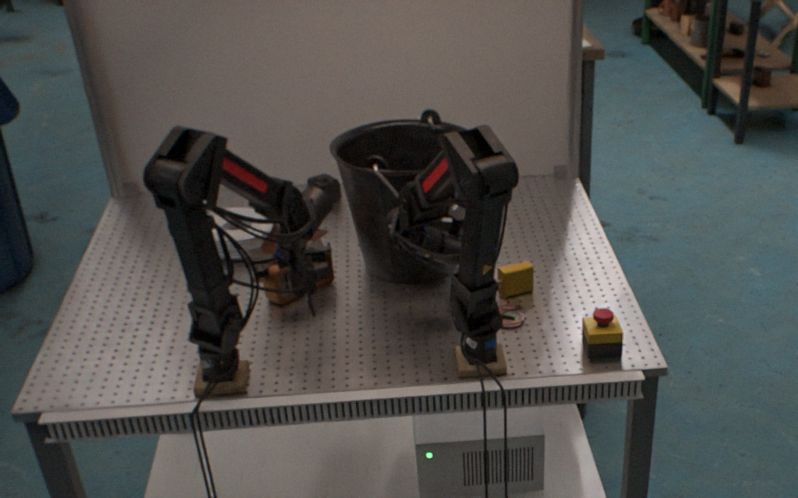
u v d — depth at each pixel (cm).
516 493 259.1
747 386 345.6
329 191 248.2
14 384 336.4
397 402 183.8
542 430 251.6
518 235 238.2
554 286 218.0
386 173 197.6
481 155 169.1
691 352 362.8
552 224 243.6
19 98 566.9
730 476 305.3
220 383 181.7
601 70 634.7
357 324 203.0
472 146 168.8
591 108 377.8
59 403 178.4
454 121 256.2
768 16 753.4
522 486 258.7
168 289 213.0
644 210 462.5
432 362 192.1
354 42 241.3
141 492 292.9
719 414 331.7
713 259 423.6
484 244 174.0
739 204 470.6
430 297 212.8
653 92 601.6
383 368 190.0
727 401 337.9
